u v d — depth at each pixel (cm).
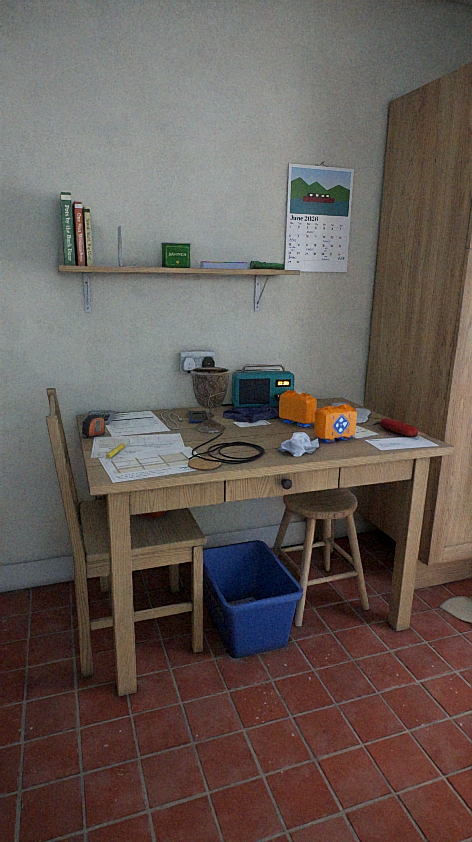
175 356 218.1
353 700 166.9
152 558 171.3
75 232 182.5
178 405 224.1
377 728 156.4
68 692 168.2
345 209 224.4
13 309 193.7
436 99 191.7
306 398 193.5
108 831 126.5
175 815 130.5
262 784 138.7
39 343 199.7
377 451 171.1
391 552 255.8
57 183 187.7
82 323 202.8
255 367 231.0
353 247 231.2
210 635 195.2
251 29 194.9
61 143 184.9
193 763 144.3
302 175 214.6
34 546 219.9
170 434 185.1
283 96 204.8
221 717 159.4
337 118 213.9
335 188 220.6
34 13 172.7
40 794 135.1
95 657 183.2
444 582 230.7
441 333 198.1
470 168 178.9
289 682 173.4
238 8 191.7
